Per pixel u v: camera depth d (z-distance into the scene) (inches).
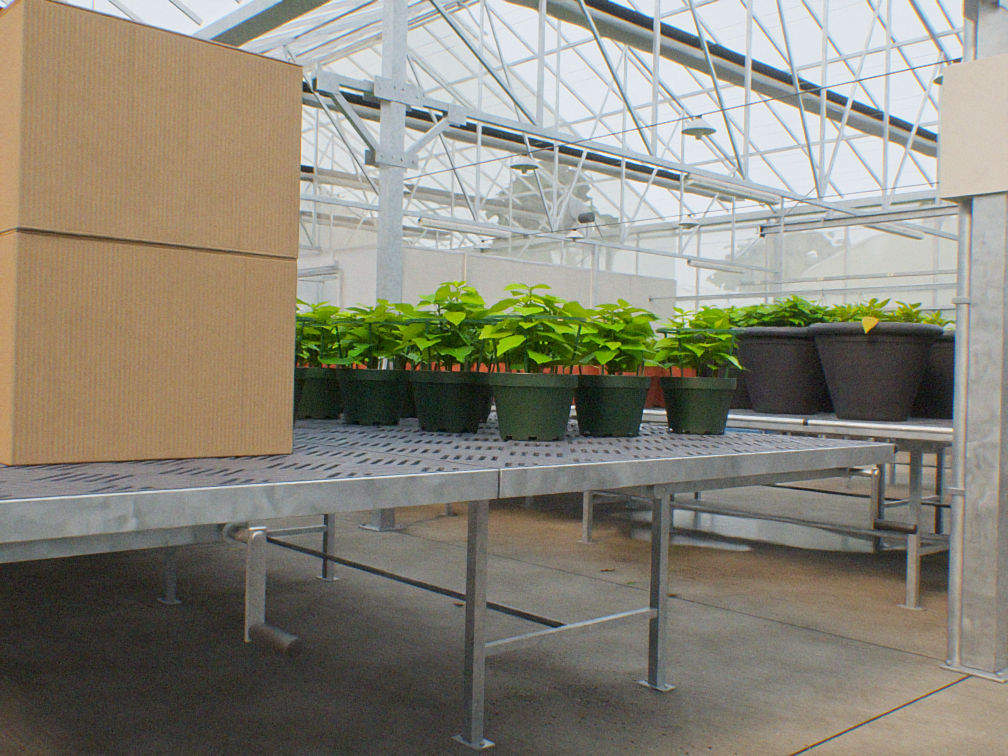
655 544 113.27
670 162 286.36
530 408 83.91
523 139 435.99
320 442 77.43
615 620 108.02
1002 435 120.92
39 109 54.66
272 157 64.50
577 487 64.68
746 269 582.06
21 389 54.48
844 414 149.43
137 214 58.50
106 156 57.20
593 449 77.80
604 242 464.25
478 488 58.91
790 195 329.35
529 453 71.97
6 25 56.14
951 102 124.85
